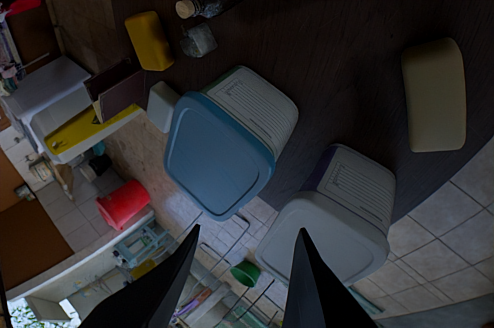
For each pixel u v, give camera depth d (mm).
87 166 4017
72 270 3149
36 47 3062
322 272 57
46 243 3413
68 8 2618
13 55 2637
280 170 304
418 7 83
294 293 68
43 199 4025
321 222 152
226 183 266
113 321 63
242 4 255
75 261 3122
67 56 3222
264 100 249
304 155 256
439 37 72
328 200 154
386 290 524
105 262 3705
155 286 79
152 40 387
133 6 432
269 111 237
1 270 3077
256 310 2168
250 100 250
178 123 297
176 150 332
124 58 522
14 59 2717
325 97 205
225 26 293
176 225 3118
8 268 3114
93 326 61
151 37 386
